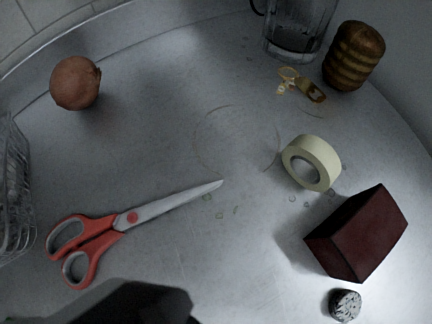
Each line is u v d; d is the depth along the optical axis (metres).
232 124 0.221
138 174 0.198
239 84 0.247
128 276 0.156
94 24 0.225
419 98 0.202
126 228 0.167
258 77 0.253
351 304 0.127
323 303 0.142
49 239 0.157
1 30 0.134
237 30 0.305
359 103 0.237
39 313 0.127
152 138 0.215
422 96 0.196
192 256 0.165
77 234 0.171
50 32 0.200
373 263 0.111
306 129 0.218
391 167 0.196
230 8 0.324
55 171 0.200
